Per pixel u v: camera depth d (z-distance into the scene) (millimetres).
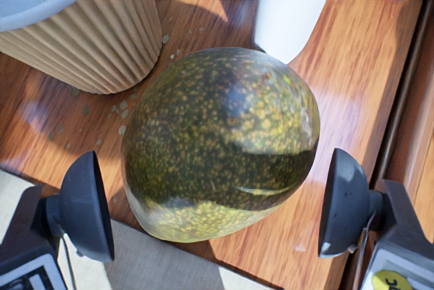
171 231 102
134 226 149
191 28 172
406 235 68
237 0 174
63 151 161
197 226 92
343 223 81
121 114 163
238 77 79
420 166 125
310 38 164
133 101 165
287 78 85
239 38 168
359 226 84
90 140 162
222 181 80
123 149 101
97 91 157
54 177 158
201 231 95
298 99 85
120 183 155
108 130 162
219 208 85
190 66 86
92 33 105
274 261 140
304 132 89
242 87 78
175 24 174
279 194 89
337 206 80
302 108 87
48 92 170
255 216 92
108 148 160
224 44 168
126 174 103
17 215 75
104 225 112
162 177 85
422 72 143
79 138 162
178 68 89
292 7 108
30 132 166
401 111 151
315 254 139
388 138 151
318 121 99
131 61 139
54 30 94
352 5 167
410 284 64
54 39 100
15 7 141
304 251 140
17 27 86
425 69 141
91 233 80
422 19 164
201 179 80
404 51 158
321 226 113
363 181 86
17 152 164
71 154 161
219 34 170
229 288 136
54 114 167
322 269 137
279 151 81
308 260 139
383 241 66
